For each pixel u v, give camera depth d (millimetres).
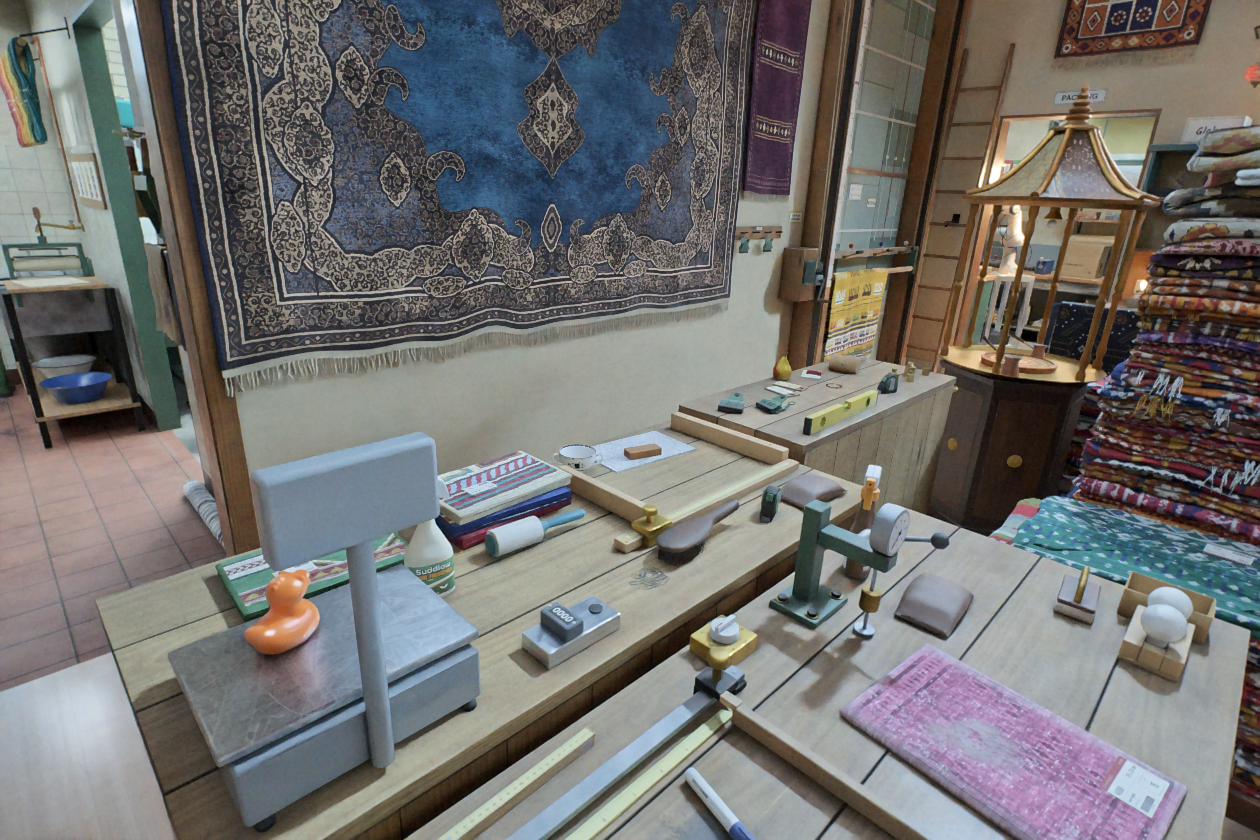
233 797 716
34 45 4362
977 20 5308
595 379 3389
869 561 1056
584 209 2986
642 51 2975
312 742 731
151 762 793
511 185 2692
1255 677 1628
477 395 2893
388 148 2297
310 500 625
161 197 1993
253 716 731
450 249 2572
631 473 1661
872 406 2145
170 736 828
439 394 2755
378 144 2269
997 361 2721
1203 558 1428
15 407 4292
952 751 866
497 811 752
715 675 930
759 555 1304
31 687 1978
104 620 1038
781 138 3898
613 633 1056
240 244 2057
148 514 3011
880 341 5741
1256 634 1214
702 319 3895
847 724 917
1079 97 2590
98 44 3342
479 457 2990
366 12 2129
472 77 2429
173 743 818
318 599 939
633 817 772
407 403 2660
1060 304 3707
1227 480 1602
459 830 723
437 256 2548
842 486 1636
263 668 803
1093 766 851
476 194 2567
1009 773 836
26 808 1603
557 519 1342
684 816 771
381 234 2359
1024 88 5177
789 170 4040
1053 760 858
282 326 2191
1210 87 4429
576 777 817
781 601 1164
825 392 2292
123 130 3648
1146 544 1488
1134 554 1446
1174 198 1710
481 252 2646
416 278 2504
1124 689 1006
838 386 2373
